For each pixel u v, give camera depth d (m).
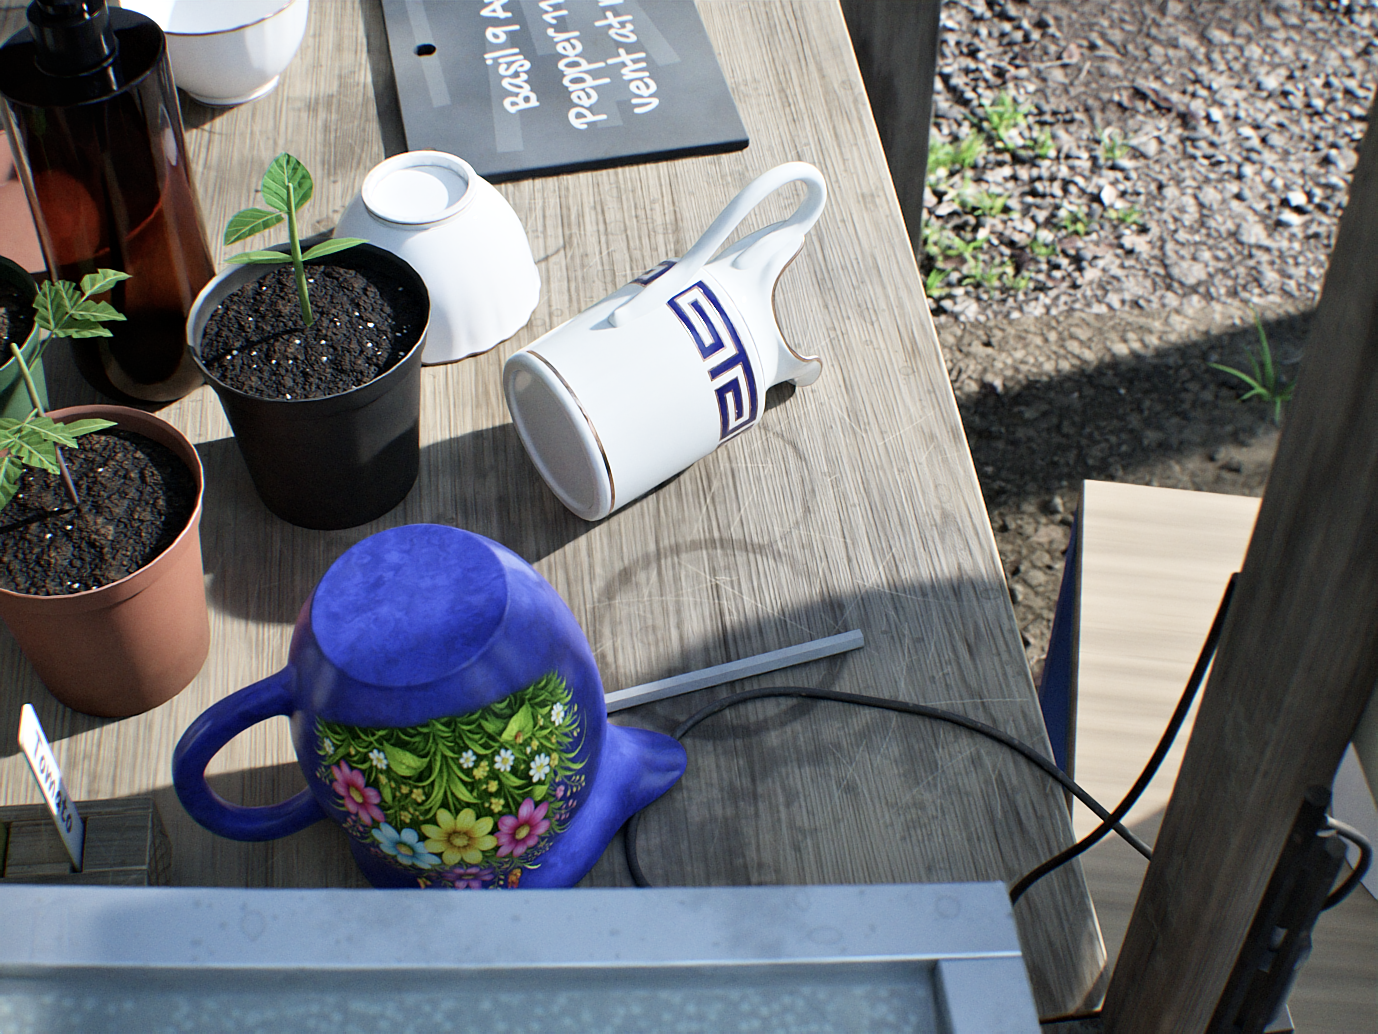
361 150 0.949
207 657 0.736
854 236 0.902
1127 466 1.843
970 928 0.440
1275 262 2.048
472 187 0.830
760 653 0.737
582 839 0.658
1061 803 0.690
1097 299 2.007
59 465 0.613
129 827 0.637
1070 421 1.883
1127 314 1.988
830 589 0.758
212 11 0.997
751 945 0.429
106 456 0.699
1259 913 0.497
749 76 0.988
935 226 2.051
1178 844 0.536
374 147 0.950
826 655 0.732
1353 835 0.529
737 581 0.761
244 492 0.794
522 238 0.855
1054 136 2.187
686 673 0.731
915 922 0.439
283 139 0.956
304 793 0.654
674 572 0.765
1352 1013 0.788
